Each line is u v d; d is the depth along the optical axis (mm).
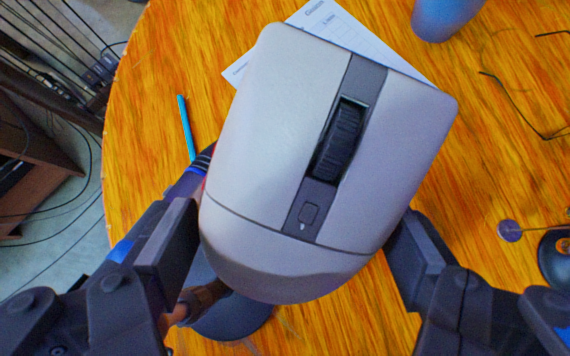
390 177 78
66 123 1252
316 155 84
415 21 419
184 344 353
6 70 775
